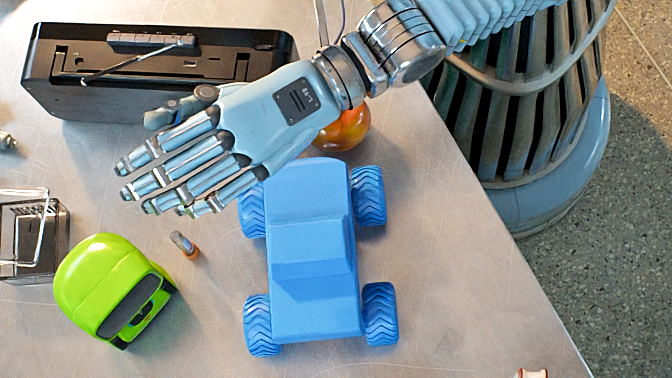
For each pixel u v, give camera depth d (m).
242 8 1.102
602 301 1.809
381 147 1.025
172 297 0.991
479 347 0.941
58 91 0.986
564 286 1.827
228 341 0.969
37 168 1.059
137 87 0.959
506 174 1.596
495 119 1.390
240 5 1.104
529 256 1.855
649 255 1.830
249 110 0.796
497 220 0.984
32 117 1.082
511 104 1.387
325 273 0.878
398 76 0.845
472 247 0.976
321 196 0.907
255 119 0.797
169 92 0.958
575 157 1.665
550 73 1.276
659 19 2.001
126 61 0.903
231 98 0.795
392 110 1.038
